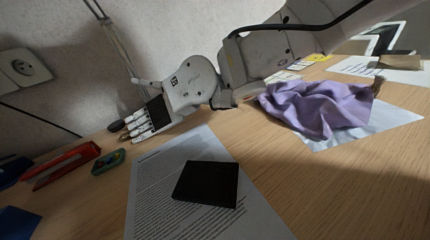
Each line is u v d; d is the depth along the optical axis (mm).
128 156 311
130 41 412
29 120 376
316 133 229
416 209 134
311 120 265
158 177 242
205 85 209
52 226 209
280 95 332
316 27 126
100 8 289
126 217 196
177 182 211
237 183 195
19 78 323
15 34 298
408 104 250
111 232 184
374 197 151
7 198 286
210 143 285
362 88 296
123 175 266
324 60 523
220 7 498
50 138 419
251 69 198
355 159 190
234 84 213
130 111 506
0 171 316
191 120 378
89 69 393
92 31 361
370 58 451
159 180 237
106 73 418
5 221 184
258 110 345
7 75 312
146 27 417
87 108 434
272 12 621
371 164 180
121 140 361
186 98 223
